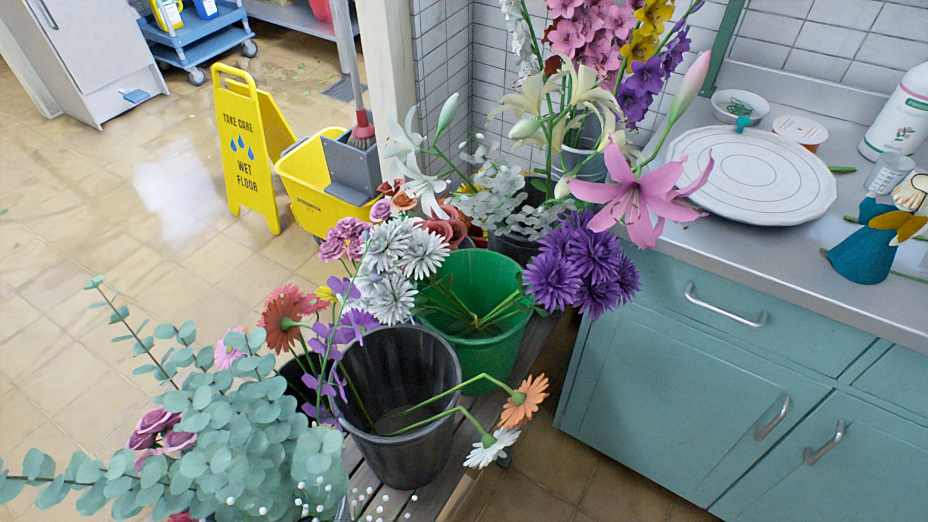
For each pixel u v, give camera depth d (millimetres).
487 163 895
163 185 2250
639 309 919
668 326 906
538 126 703
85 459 459
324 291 1047
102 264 1938
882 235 647
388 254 789
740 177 798
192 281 1871
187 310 1782
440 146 1418
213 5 2800
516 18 1047
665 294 863
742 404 924
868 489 887
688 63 1087
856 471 876
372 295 816
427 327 905
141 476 462
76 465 463
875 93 910
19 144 2485
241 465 441
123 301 1815
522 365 1116
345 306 999
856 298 681
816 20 923
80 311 1789
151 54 2574
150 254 1968
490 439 658
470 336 1044
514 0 1011
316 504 536
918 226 625
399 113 1210
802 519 1039
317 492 507
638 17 826
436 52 1223
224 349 983
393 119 911
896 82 917
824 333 743
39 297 1835
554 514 1314
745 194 771
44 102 2579
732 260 731
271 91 2775
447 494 939
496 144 856
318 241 1949
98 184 2264
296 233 2029
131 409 1535
